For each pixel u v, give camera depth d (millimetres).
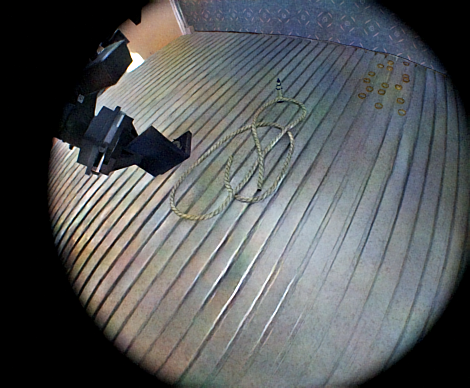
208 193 435
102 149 239
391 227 352
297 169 433
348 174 422
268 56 712
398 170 396
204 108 596
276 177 431
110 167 270
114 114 270
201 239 383
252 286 327
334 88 559
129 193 470
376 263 316
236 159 473
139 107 670
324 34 707
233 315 307
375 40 615
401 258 312
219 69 713
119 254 393
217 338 292
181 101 639
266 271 336
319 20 667
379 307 281
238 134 515
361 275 310
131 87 779
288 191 409
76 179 535
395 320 267
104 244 406
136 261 377
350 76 601
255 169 443
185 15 952
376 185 387
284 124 510
